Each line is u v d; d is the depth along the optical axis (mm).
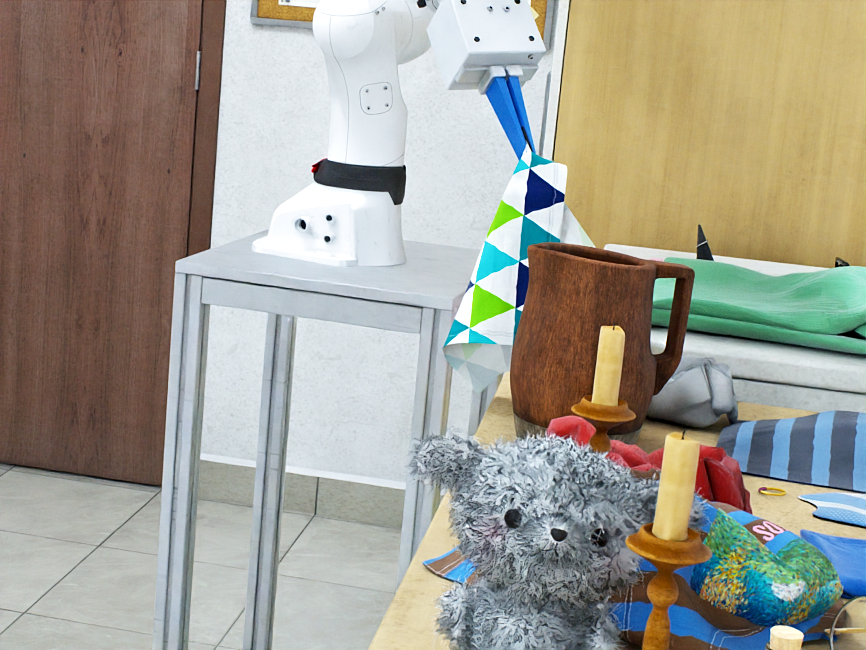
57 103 3641
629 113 2364
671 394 1448
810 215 2334
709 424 1440
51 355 3761
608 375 945
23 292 3746
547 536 782
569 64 2370
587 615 825
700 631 901
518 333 1347
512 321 1439
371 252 2115
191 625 2972
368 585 3254
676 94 2344
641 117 2361
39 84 3642
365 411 3613
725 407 1432
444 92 3439
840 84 2291
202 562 3306
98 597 3069
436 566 1026
